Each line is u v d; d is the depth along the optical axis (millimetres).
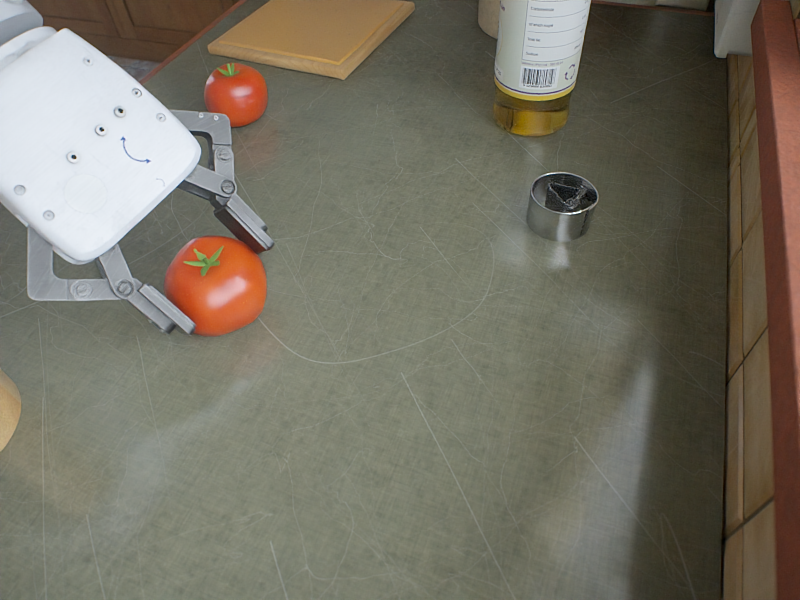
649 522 294
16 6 286
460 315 390
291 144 531
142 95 324
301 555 293
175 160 334
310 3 702
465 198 468
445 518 302
